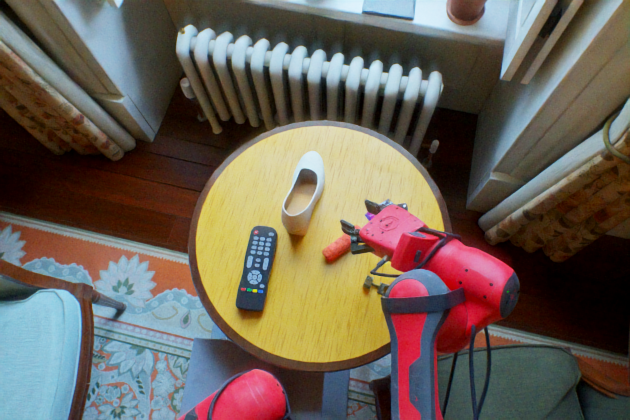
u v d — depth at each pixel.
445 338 0.649
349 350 0.960
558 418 1.066
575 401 1.101
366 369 1.509
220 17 1.695
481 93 1.743
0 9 1.285
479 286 0.662
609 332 1.560
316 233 1.057
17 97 1.420
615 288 1.615
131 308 1.579
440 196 1.095
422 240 0.724
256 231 1.029
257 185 1.102
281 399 0.734
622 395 1.009
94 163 1.787
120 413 1.458
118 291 1.600
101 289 1.602
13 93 1.399
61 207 1.720
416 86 1.330
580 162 1.095
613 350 1.538
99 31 1.362
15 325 1.136
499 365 1.115
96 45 1.362
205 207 1.080
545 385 1.090
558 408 1.075
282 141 1.148
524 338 1.547
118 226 1.693
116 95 1.570
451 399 1.077
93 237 1.672
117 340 1.540
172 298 1.592
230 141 1.825
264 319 0.983
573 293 1.608
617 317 1.578
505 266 0.672
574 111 1.104
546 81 1.112
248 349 0.960
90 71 1.456
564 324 1.569
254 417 0.699
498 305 0.647
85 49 1.356
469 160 1.797
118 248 1.657
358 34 1.613
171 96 1.892
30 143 1.819
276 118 1.701
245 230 1.059
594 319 1.576
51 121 1.556
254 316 0.985
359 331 0.975
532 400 1.074
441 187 1.755
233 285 1.010
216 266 1.026
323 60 1.373
